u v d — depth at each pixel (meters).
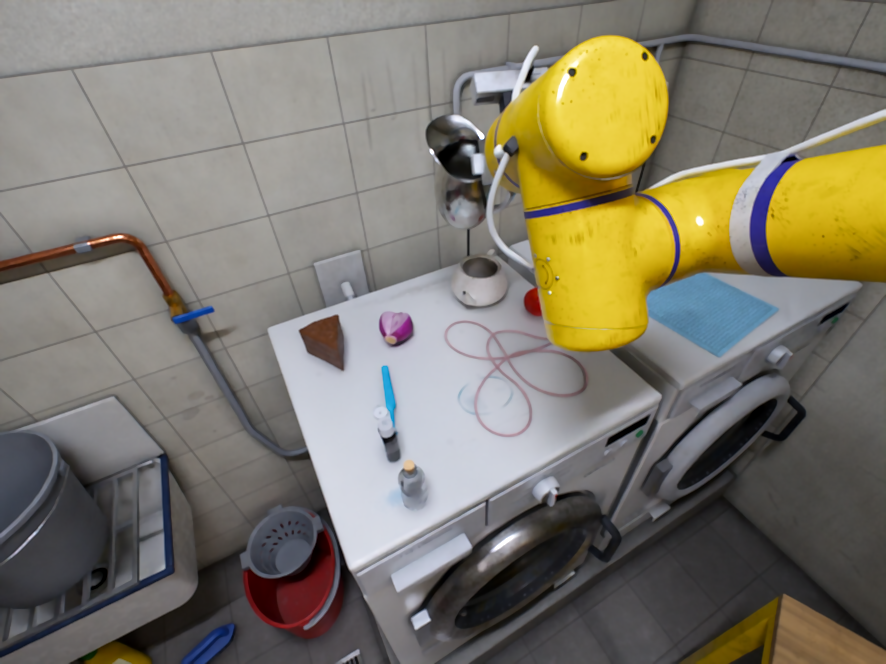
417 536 0.628
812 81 0.982
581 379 0.819
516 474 0.682
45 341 0.861
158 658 1.350
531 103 0.340
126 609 0.948
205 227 0.880
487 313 0.971
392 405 0.765
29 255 0.747
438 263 1.233
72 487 0.870
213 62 0.733
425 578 0.668
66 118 0.687
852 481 1.218
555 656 1.317
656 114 0.320
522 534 0.779
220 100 0.769
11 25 0.609
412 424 0.758
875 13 0.858
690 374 0.818
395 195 1.043
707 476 1.260
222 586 1.494
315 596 1.457
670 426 0.930
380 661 1.323
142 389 1.022
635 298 0.391
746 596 1.415
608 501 1.049
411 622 0.819
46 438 0.864
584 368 0.833
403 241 1.132
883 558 1.217
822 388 1.202
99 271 0.835
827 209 0.308
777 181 0.346
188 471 1.240
